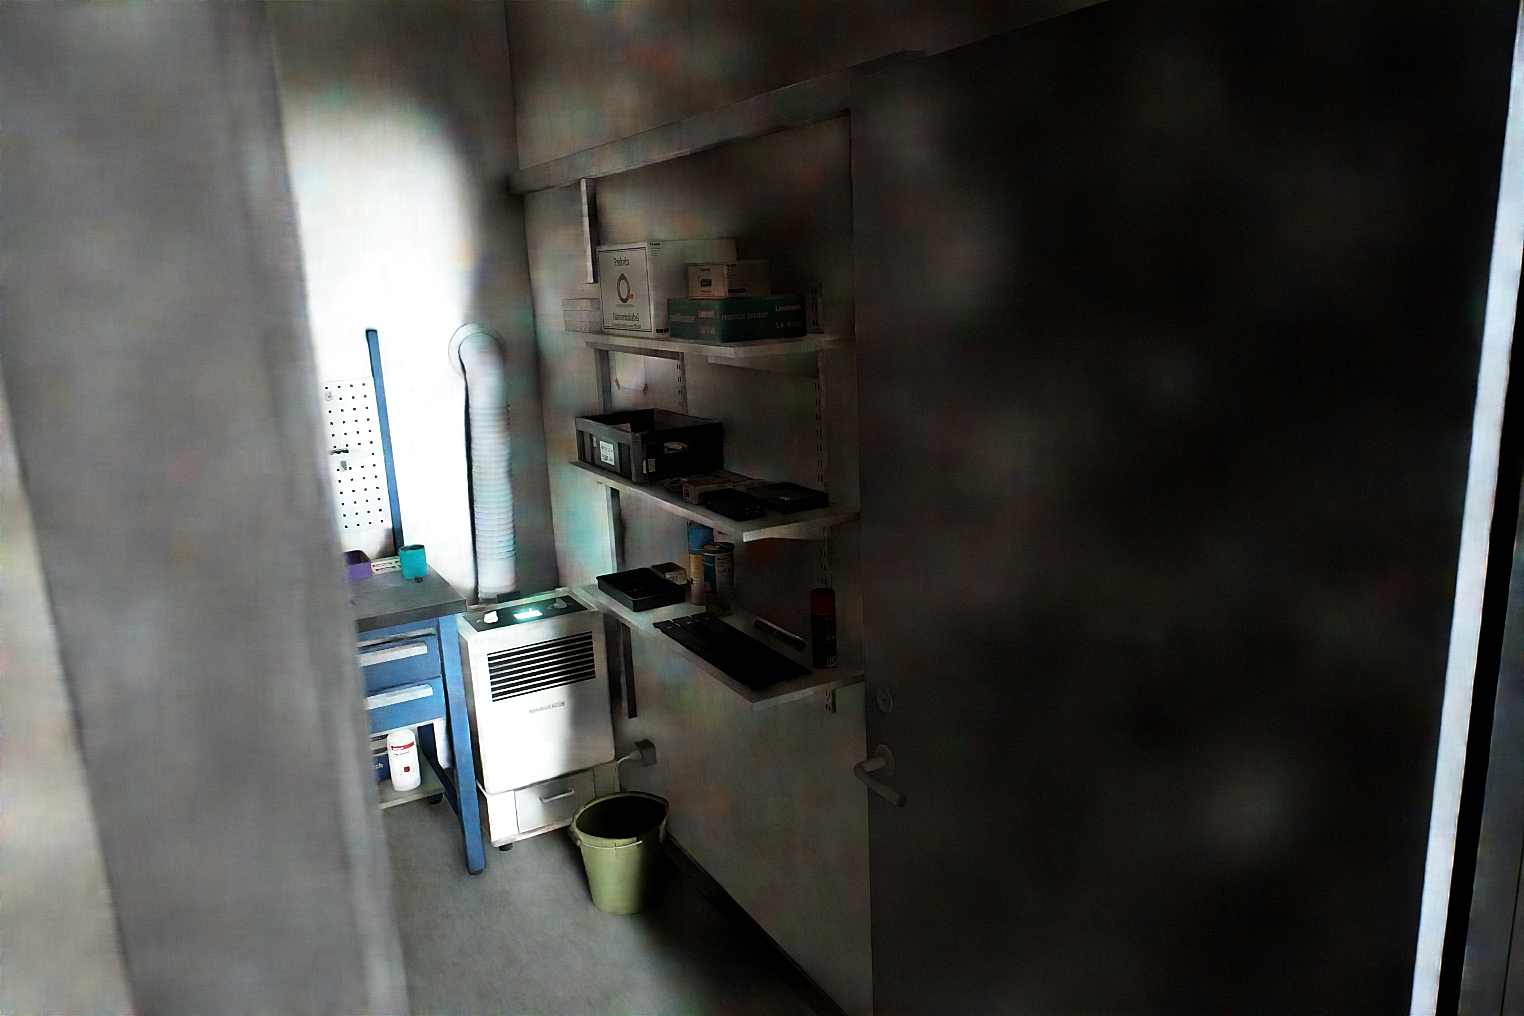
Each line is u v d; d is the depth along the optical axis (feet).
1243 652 3.540
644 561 10.536
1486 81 2.642
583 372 11.202
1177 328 3.582
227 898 0.969
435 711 10.433
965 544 4.790
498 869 11.064
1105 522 4.008
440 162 11.548
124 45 0.818
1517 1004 3.027
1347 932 3.348
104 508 0.867
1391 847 3.173
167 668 0.911
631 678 11.285
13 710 0.896
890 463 5.226
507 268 12.099
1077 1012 4.581
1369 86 2.898
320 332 11.273
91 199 0.826
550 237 11.439
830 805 8.041
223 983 0.981
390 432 11.802
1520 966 3.004
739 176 7.768
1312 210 3.095
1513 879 3.022
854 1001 8.189
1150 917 4.107
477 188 11.783
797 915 8.811
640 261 7.508
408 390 11.815
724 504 6.973
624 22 9.039
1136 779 4.064
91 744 0.893
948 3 5.609
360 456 11.160
